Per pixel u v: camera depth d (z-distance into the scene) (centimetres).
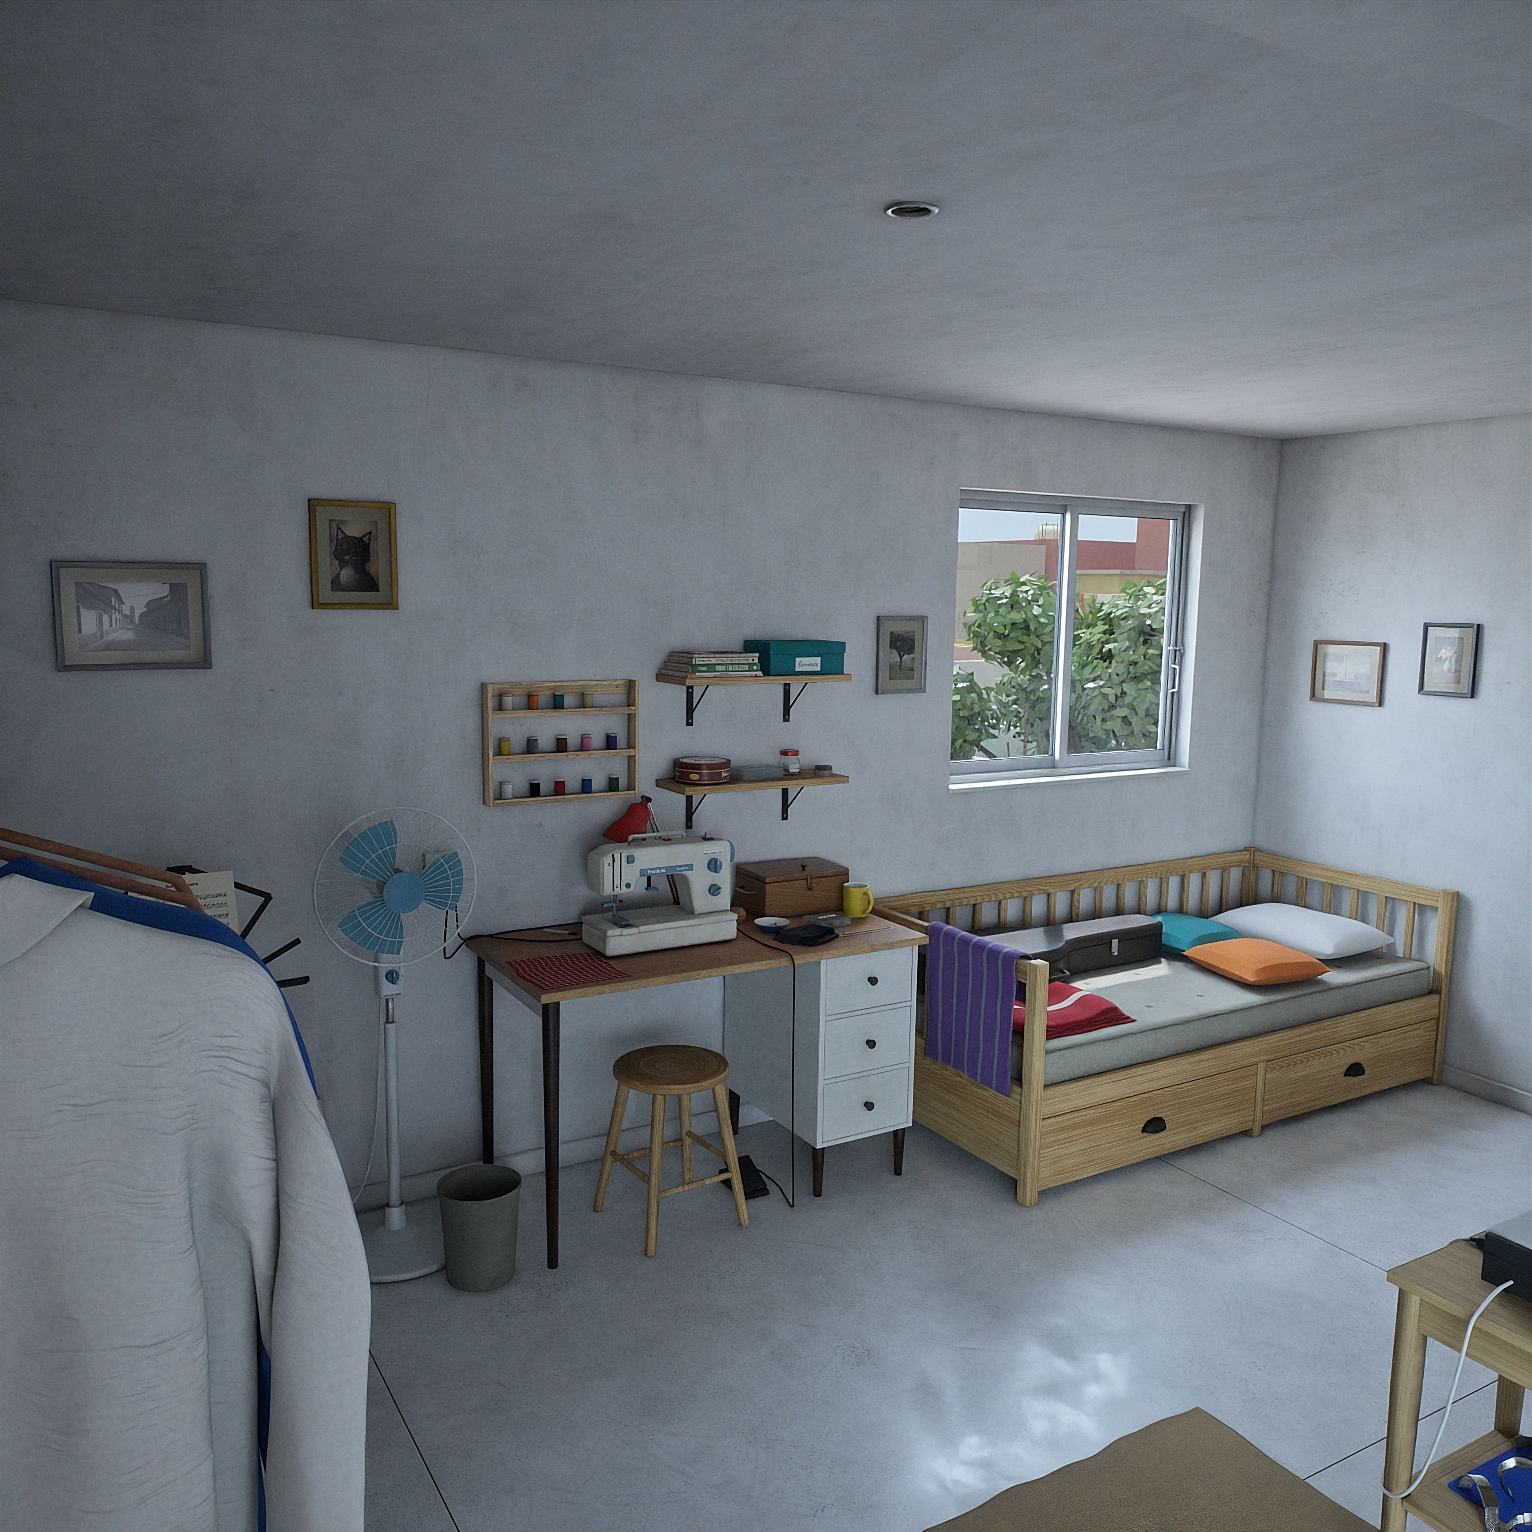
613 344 337.1
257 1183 89.9
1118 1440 268.7
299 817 342.2
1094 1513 248.0
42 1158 82.3
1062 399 419.5
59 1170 82.7
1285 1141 420.6
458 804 363.8
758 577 403.5
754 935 376.9
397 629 348.8
